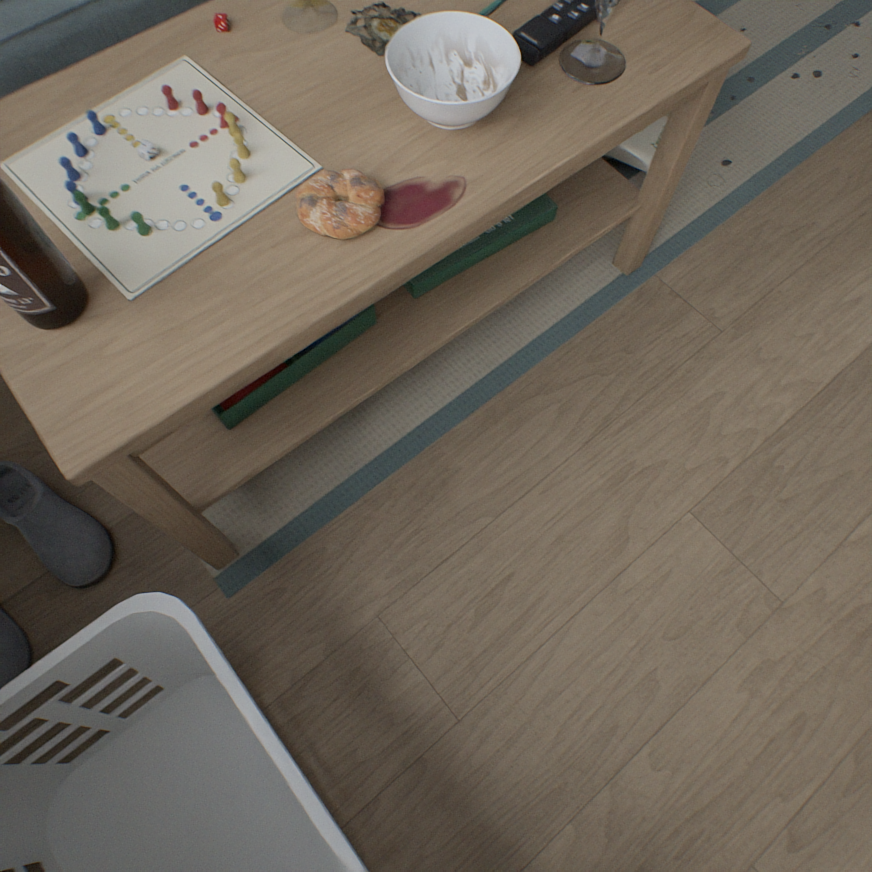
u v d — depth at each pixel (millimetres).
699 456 1102
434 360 1168
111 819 884
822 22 1533
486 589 1012
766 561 1031
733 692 954
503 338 1187
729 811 894
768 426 1124
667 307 1221
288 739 928
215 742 922
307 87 802
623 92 800
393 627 989
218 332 662
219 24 831
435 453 1102
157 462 906
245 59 822
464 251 1015
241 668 965
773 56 1486
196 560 1029
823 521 1057
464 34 773
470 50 782
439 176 745
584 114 785
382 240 709
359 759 918
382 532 1048
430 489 1077
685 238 1279
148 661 839
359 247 705
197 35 839
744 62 1478
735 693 954
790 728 935
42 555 981
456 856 872
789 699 951
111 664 967
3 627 947
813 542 1043
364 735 930
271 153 755
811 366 1171
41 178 739
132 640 780
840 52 1492
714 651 977
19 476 1069
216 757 915
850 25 1527
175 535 836
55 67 917
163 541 1041
